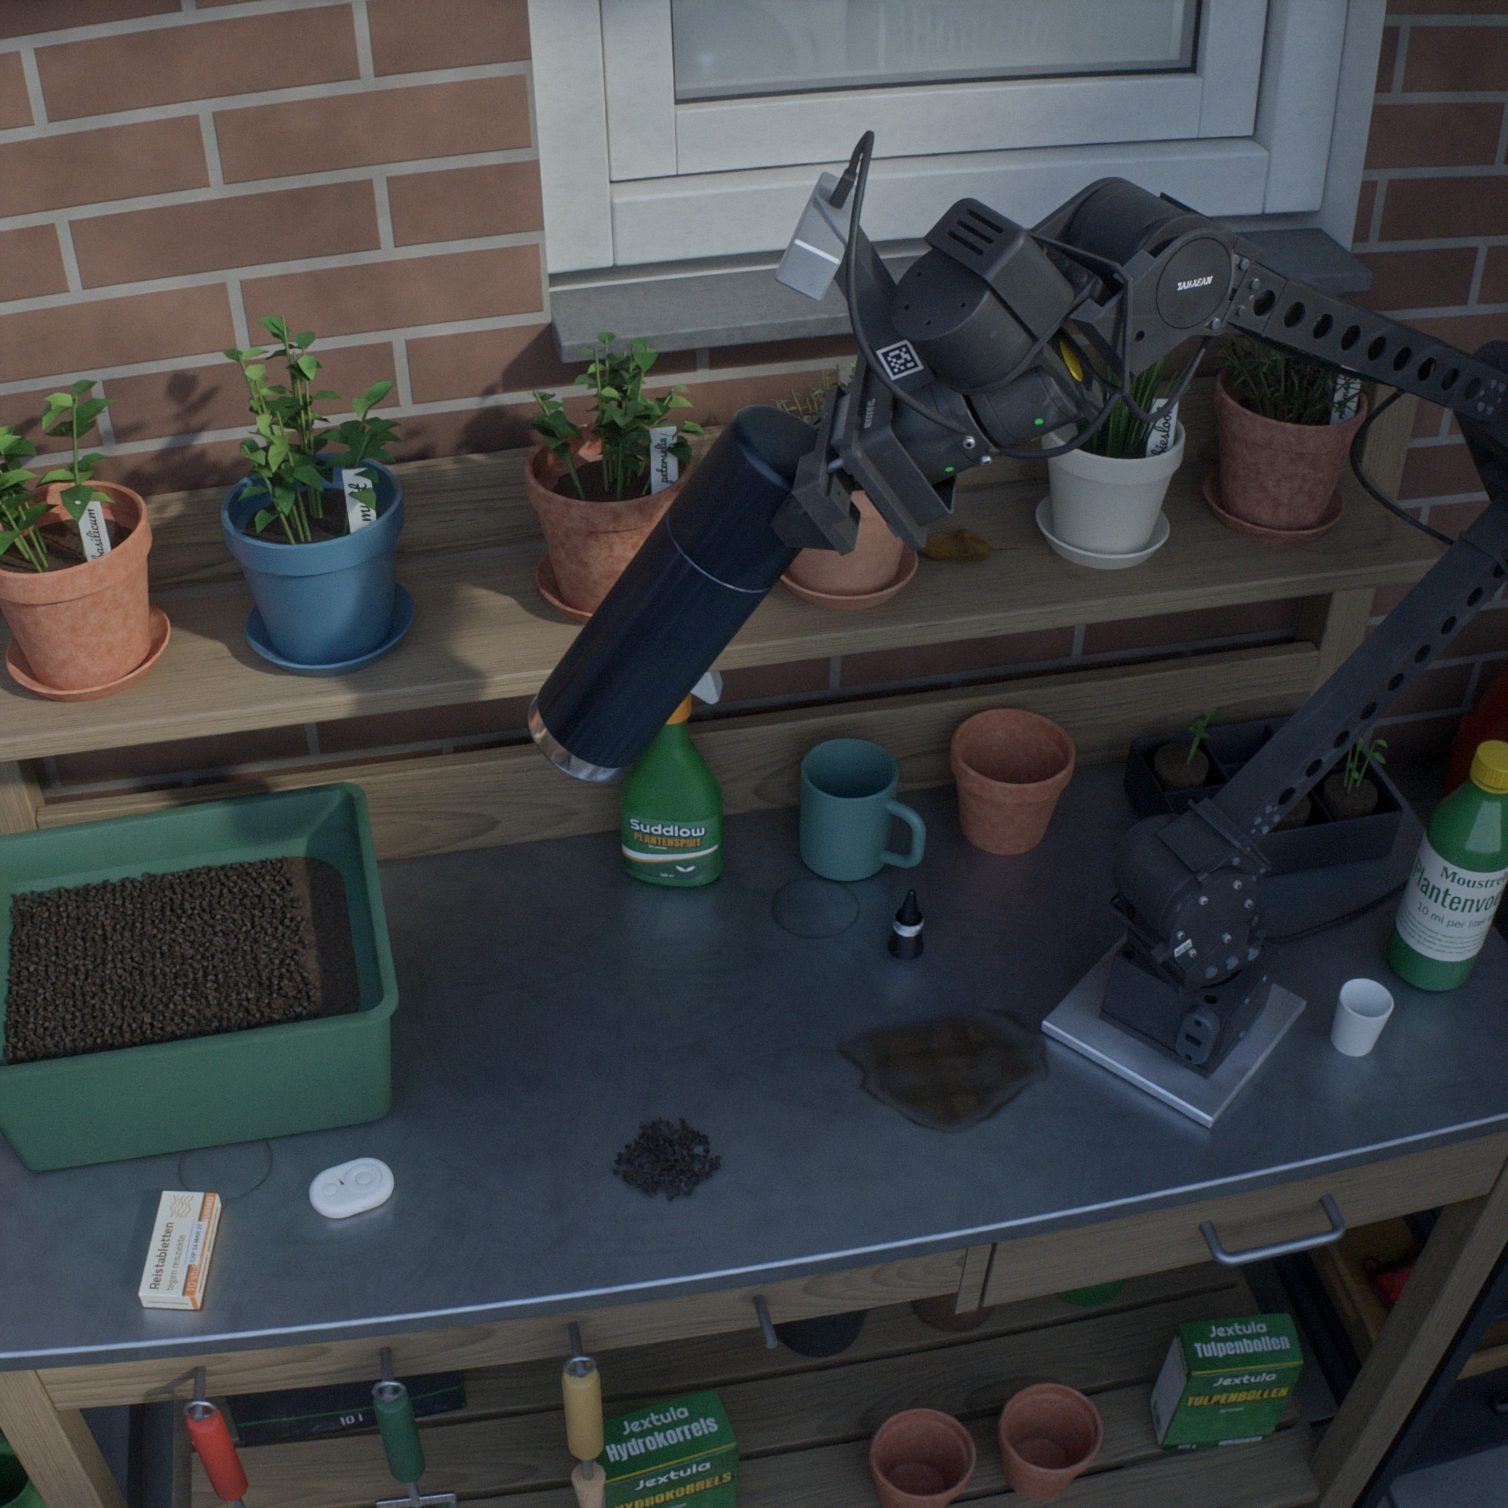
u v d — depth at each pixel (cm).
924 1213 115.5
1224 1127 118.0
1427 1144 115.5
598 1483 124.3
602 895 143.1
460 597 128.7
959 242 81.4
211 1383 118.5
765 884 142.4
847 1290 119.1
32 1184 123.8
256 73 112.6
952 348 80.4
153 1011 124.7
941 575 126.0
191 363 124.9
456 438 130.8
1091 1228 117.7
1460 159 123.1
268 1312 113.9
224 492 129.8
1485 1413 164.8
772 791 148.5
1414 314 131.3
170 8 109.2
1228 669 145.6
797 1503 163.0
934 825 146.0
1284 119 125.6
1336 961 129.0
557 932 140.2
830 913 139.1
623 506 116.8
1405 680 110.6
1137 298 80.0
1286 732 112.9
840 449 86.3
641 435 116.0
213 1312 114.1
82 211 117.1
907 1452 163.7
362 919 130.4
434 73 113.8
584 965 137.1
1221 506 129.6
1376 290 129.7
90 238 118.3
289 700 120.6
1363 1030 119.3
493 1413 175.2
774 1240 115.1
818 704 149.5
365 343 125.4
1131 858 115.4
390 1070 123.6
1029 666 149.4
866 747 141.4
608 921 140.7
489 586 129.5
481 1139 124.3
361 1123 126.3
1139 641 148.9
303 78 113.1
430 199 119.3
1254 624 149.1
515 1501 166.2
